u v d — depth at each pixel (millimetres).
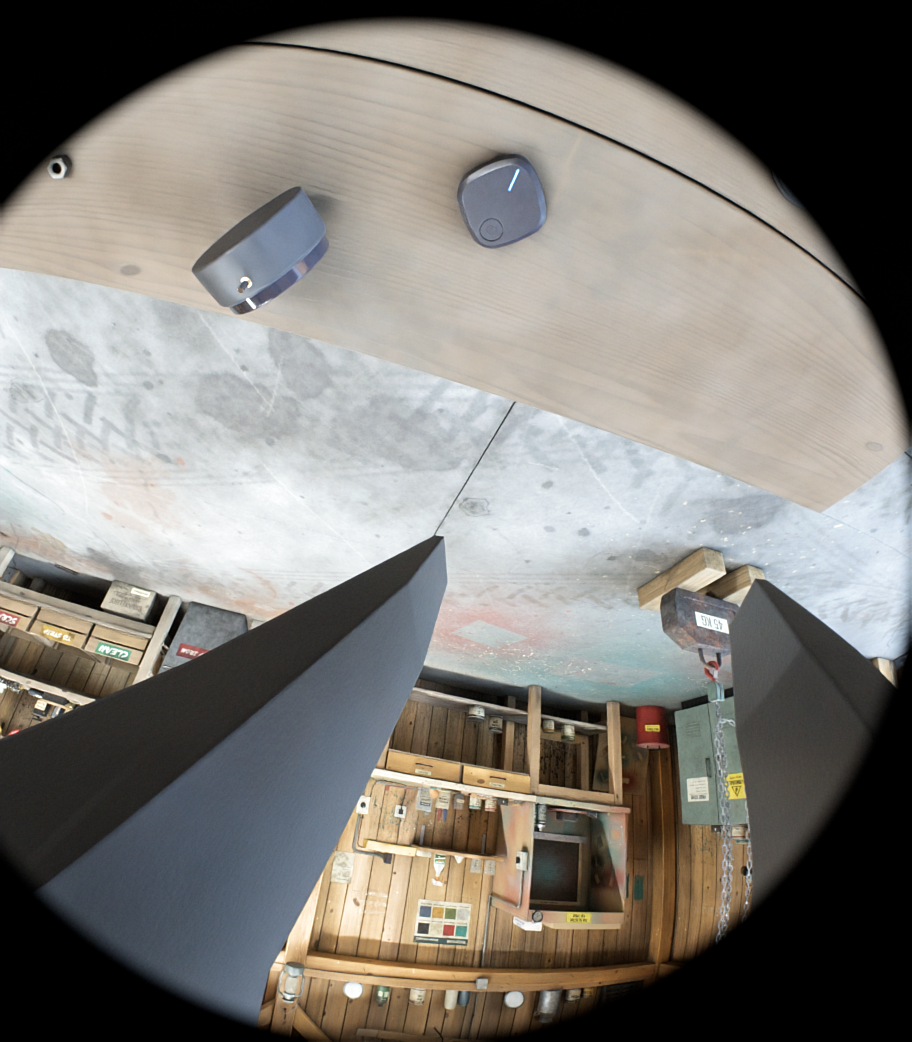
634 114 151
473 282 229
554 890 3134
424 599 61
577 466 1438
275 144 184
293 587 2654
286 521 2025
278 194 204
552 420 1299
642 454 1345
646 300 219
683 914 3138
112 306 1182
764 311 207
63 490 2129
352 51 148
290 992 2438
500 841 3326
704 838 3287
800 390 239
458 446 1451
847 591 1755
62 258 243
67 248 237
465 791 3021
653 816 3723
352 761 50
